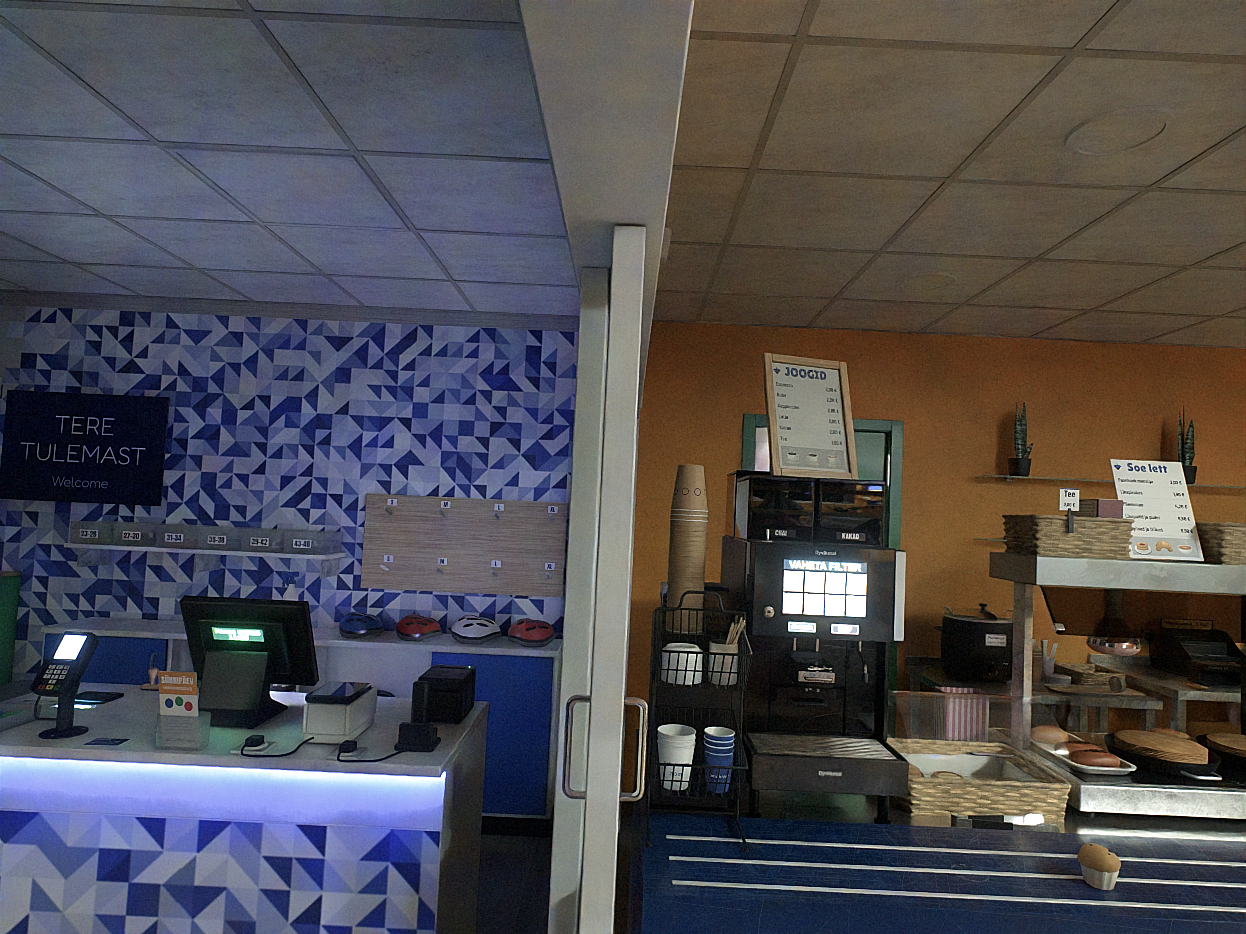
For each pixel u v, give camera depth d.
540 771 3.432
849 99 1.784
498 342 3.880
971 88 1.716
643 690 3.785
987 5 1.443
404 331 3.883
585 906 1.151
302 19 1.576
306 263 3.222
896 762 1.539
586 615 1.398
